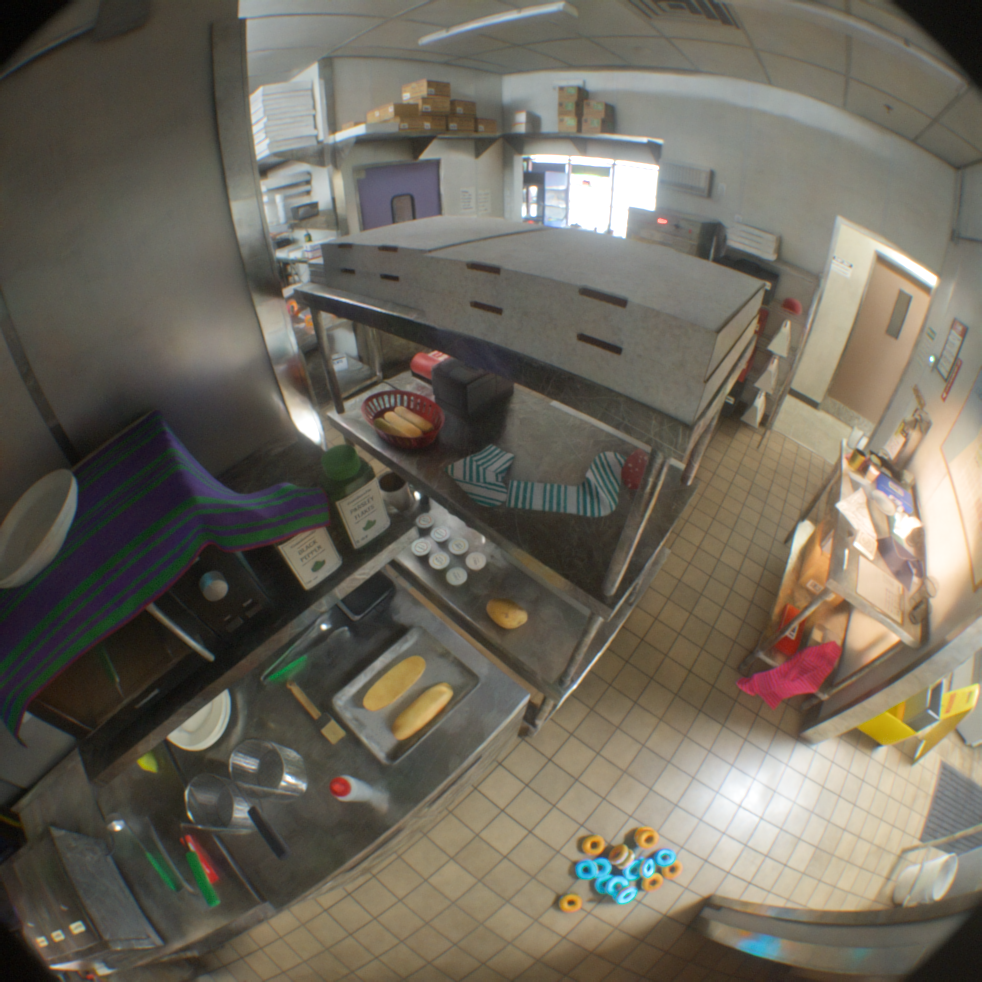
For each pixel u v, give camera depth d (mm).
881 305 2327
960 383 979
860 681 1151
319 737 846
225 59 299
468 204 3438
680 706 1642
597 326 359
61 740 596
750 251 2118
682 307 317
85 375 484
